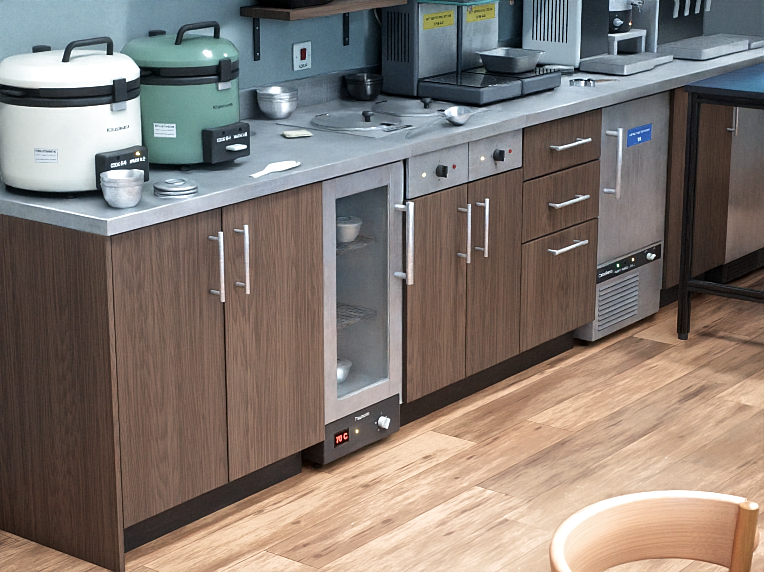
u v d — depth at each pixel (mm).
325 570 4285
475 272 5315
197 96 4498
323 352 4772
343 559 4348
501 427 5269
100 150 4213
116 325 4112
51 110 4156
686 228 6032
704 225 6517
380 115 5296
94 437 4212
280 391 4649
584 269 5848
